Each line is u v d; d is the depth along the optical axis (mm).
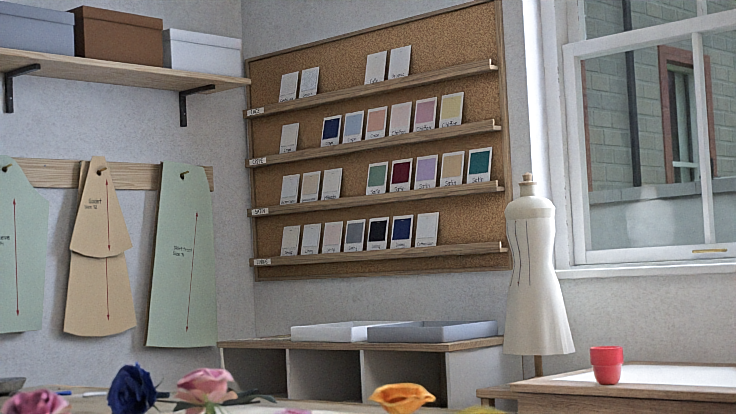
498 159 3618
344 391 3936
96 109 3985
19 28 3496
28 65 3622
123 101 4072
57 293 3815
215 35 4081
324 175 4166
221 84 4149
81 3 3972
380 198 3910
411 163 3868
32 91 3802
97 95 3992
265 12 4427
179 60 3954
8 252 3613
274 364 4170
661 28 3369
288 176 4308
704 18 3274
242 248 4441
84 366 3872
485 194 3654
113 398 1644
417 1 3877
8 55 3453
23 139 3763
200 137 4325
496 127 3584
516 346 3212
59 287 3822
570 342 3200
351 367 3971
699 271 3122
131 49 3805
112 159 4019
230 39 4133
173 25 4268
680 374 2834
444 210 3773
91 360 3894
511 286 3269
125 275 3962
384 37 3968
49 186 3800
